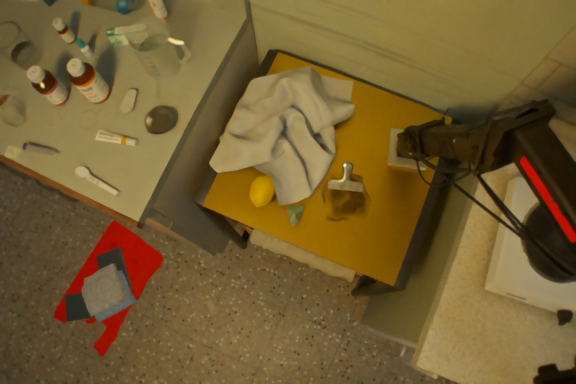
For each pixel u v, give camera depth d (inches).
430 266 38.04
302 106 38.22
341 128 39.15
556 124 33.16
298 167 37.47
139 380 63.30
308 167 37.94
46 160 35.07
